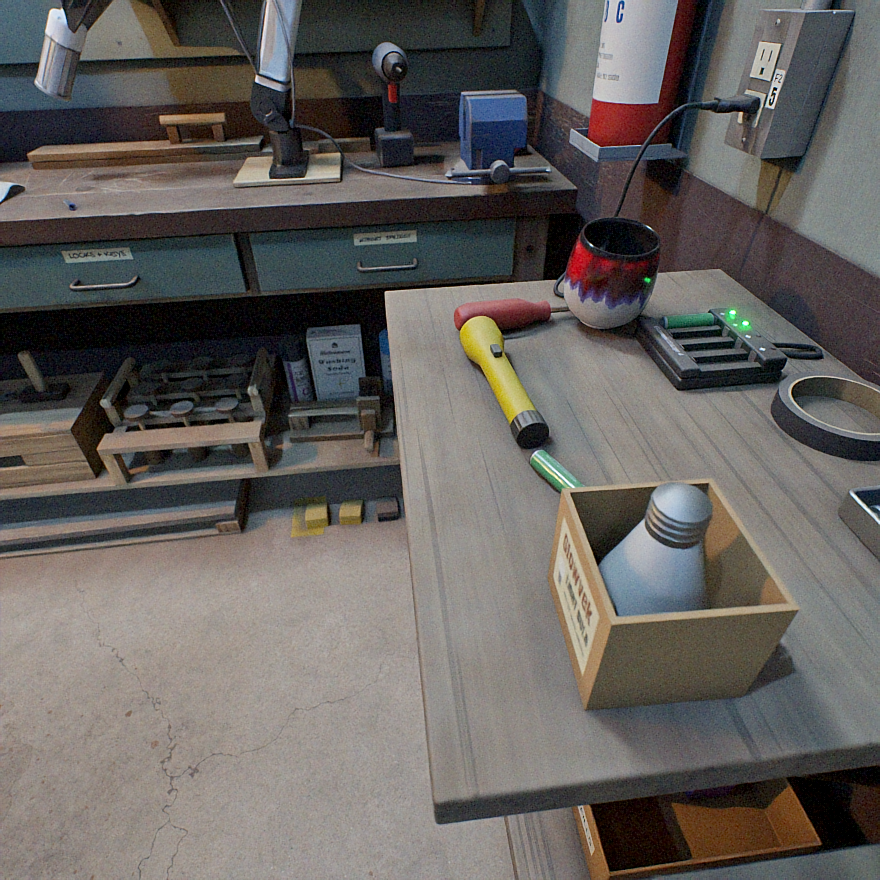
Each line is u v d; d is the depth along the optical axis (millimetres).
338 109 1346
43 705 1198
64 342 1632
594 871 531
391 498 1638
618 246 568
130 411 1383
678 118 759
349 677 1232
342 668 1249
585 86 1078
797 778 610
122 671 1254
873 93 470
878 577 334
